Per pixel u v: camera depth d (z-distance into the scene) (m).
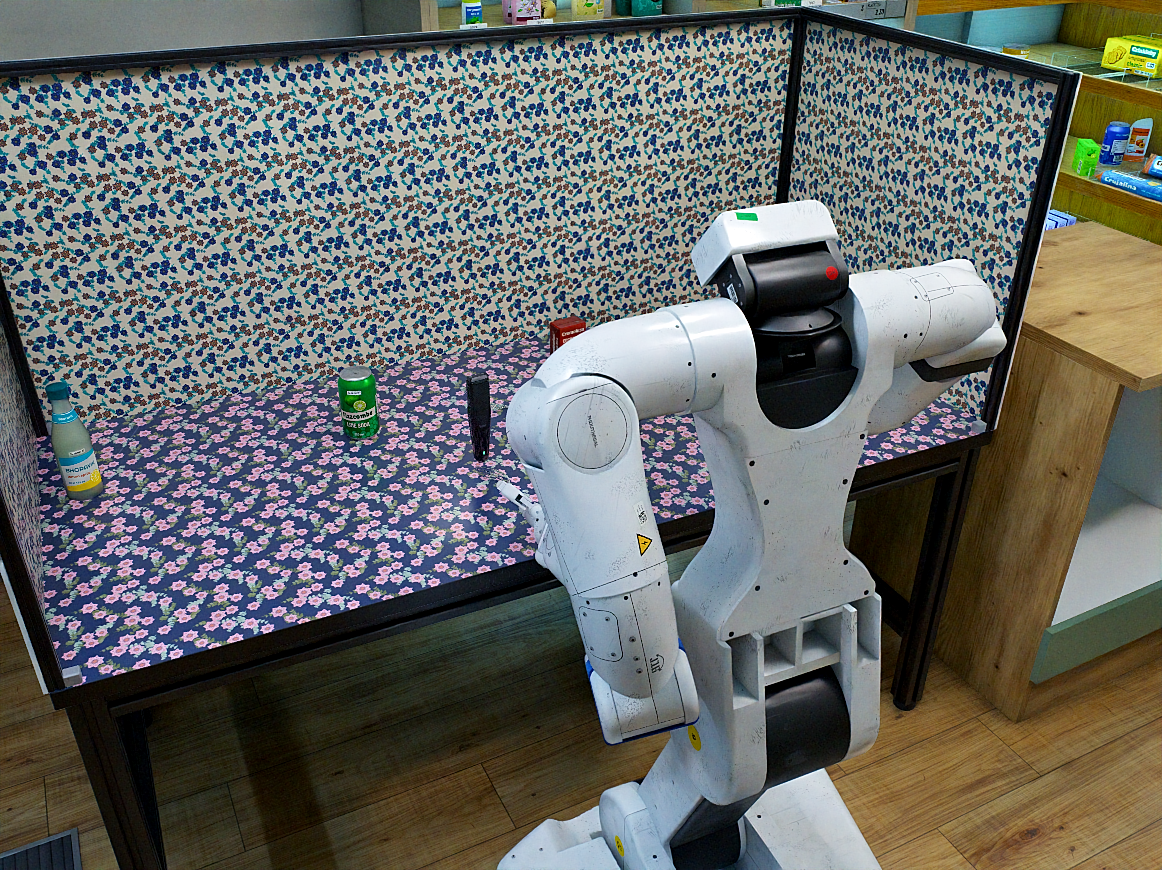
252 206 1.839
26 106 1.618
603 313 2.273
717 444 1.022
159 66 1.672
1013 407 2.030
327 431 1.876
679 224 2.251
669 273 2.300
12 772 2.087
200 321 1.894
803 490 1.029
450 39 1.838
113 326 1.831
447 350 2.146
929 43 1.818
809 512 1.042
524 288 2.157
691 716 0.960
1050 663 2.131
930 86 1.864
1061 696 2.267
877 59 1.971
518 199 2.057
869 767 2.119
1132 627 2.231
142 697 1.389
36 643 1.270
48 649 1.281
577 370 0.899
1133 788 2.080
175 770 2.095
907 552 2.414
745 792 1.120
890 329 1.000
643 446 1.842
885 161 2.011
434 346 2.129
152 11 2.229
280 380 2.016
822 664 1.131
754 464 0.991
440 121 1.915
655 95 2.081
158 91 1.688
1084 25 3.310
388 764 2.114
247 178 1.813
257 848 1.939
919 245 1.976
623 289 2.266
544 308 2.201
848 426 1.023
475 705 2.257
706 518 1.682
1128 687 2.324
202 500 1.683
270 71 1.748
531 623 2.489
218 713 2.229
